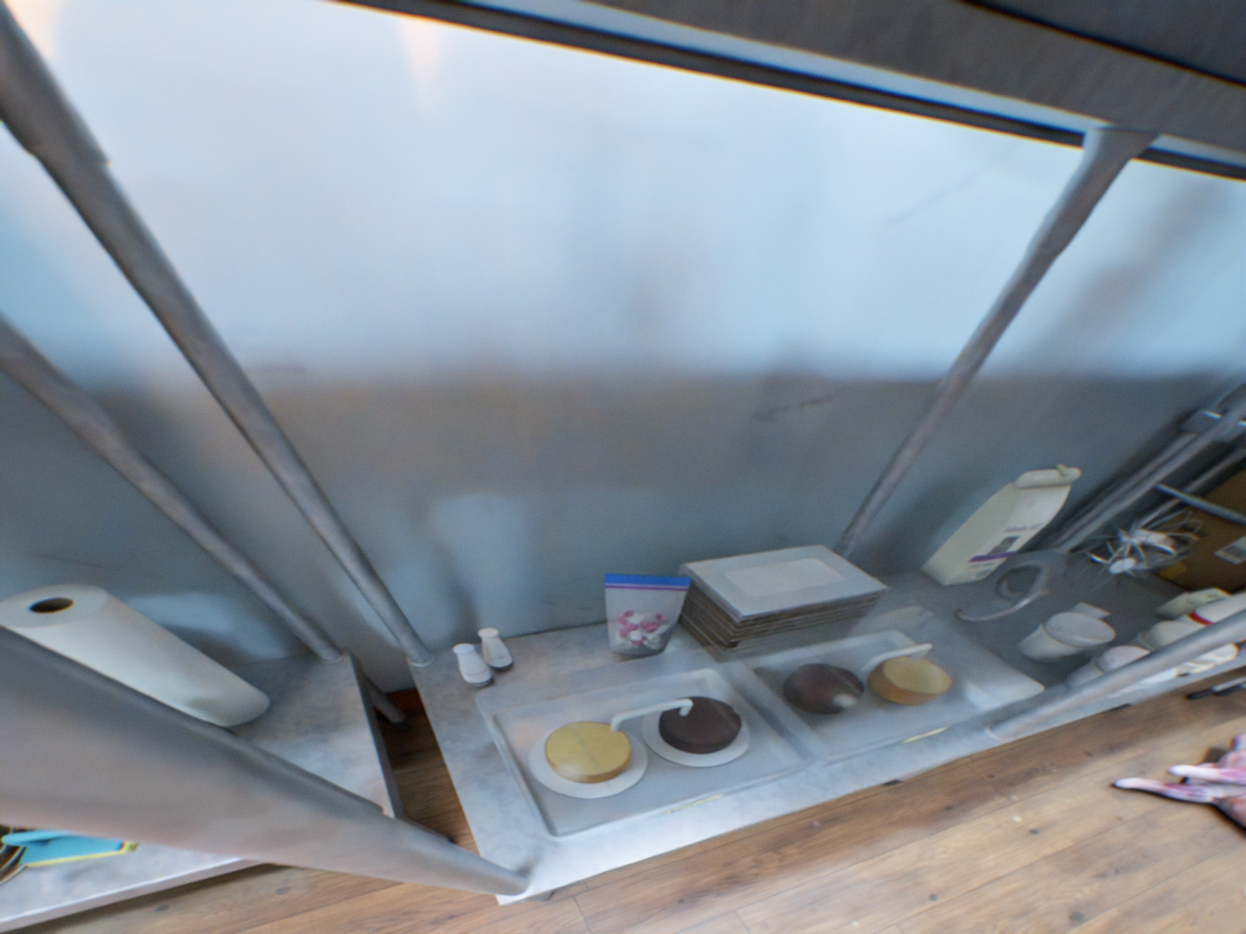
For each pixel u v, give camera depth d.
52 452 0.417
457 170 0.342
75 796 0.070
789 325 0.522
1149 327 0.692
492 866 0.329
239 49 0.274
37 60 0.210
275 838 0.113
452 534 0.634
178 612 0.608
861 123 0.389
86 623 0.415
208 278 0.352
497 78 0.311
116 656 0.452
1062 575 1.048
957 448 0.804
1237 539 1.192
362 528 0.582
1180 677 0.833
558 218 0.383
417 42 0.290
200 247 0.337
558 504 0.644
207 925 0.706
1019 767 1.038
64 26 0.252
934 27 0.274
